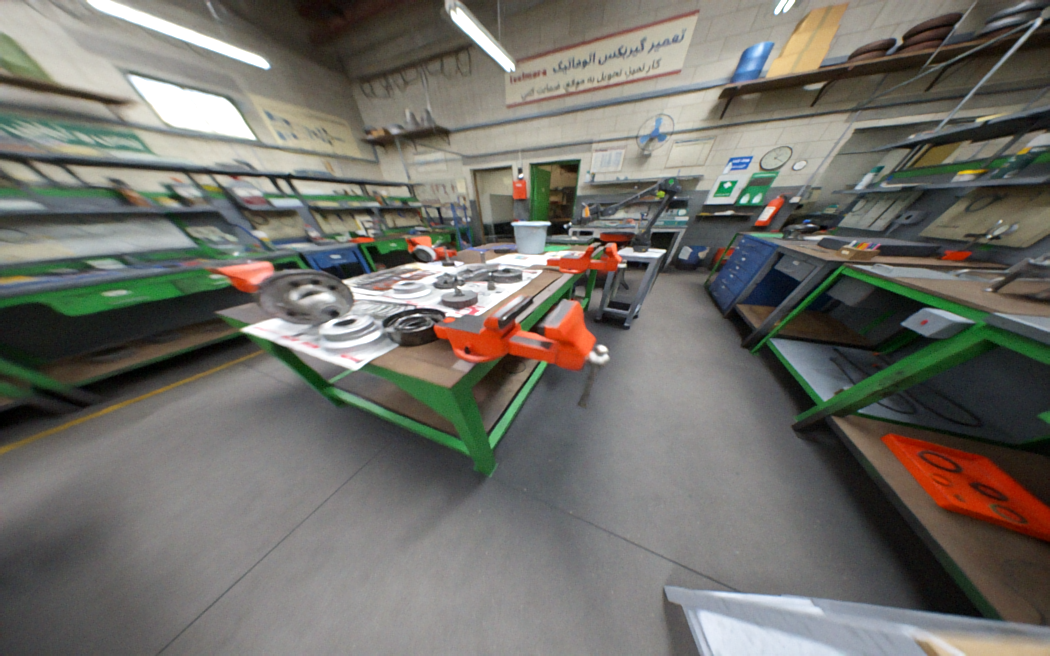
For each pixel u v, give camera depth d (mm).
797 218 5867
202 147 3116
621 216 3987
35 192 1354
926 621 414
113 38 2452
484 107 3725
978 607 541
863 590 669
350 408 1336
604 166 3639
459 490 933
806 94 2551
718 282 2622
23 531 845
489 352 529
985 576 566
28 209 1255
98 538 821
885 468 798
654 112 3065
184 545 798
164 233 1748
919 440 847
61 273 1404
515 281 1092
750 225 3450
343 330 572
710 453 1045
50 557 778
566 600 666
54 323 1515
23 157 1334
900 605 643
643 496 898
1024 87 2091
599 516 843
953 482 740
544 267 1371
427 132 4101
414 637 614
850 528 795
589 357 459
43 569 752
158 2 2595
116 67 2520
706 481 940
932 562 717
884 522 808
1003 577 564
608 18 2712
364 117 4562
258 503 908
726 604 460
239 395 1454
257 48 3263
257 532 825
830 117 2589
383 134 4283
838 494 888
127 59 2540
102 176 2612
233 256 1801
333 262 2276
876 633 262
